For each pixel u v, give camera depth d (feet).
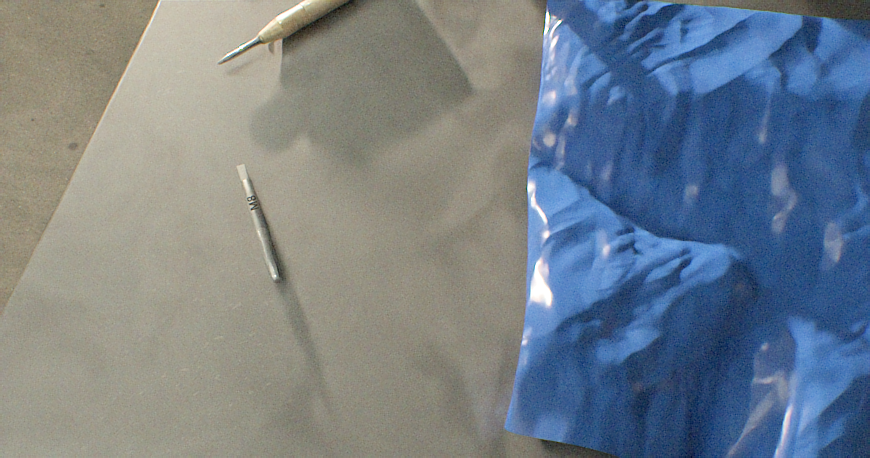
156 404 1.686
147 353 1.720
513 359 1.703
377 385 1.690
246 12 1.980
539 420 1.523
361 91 1.908
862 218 1.747
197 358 1.715
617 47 1.870
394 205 1.816
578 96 1.823
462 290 1.752
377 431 1.661
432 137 1.867
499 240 1.786
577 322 1.580
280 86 1.915
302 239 1.795
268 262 1.755
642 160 1.813
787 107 1.811
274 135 1.876
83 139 5.274
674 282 1.657
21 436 1.671
